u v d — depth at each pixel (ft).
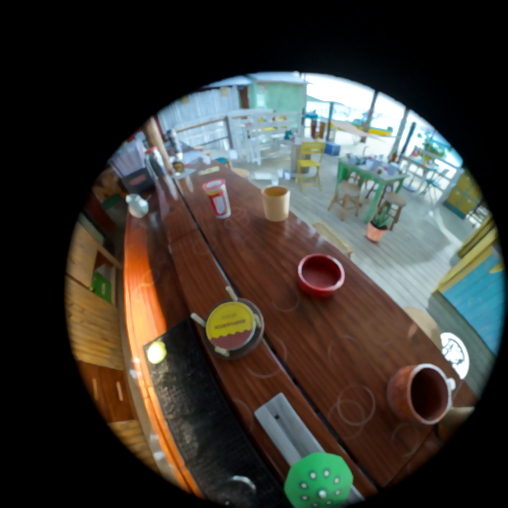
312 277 1.207
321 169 11.409
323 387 0.849
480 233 5.254
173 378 0.950
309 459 0.475
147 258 1.533
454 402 0.734
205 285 1.192
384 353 0.937
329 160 12.814
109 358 3.436
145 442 2.992
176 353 1.039
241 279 1.220
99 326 3.626
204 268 1.277
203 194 1.952
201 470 0.673
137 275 1.414
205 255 1.352
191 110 11.524
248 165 11.885
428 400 0.707
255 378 0.874
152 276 1.404
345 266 1.291
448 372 0.839
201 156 3.033
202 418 0.822
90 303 3.555
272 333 1.012
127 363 4.147
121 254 6.732
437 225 8.160
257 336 0.962
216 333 0.933
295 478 0.432
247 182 2.090
